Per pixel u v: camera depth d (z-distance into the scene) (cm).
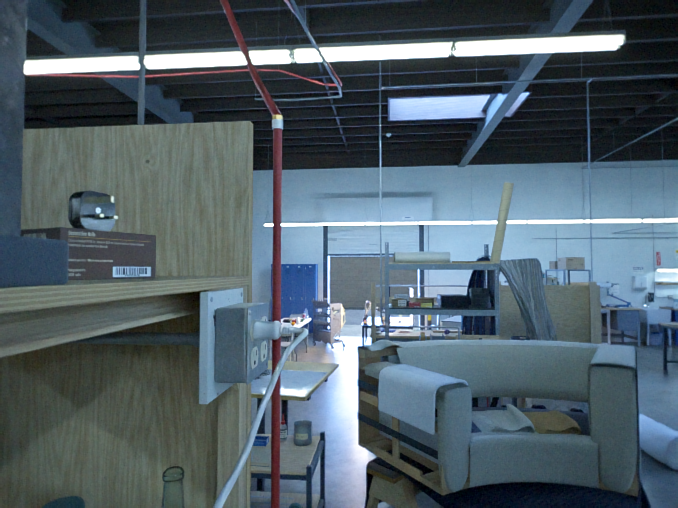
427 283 1165.5
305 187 1210.2
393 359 338.5
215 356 58.6
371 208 1158.9
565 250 1132.5
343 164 1196.7
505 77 713.0
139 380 77.9
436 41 326.5
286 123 936.8
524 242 1143.9
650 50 633.2
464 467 266.6
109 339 64.6
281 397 321.8
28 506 79.1
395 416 290.2
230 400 72.2
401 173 1184.3
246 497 75.1
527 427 296.0
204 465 76.1
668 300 1102.0
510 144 1065.3
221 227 77.5
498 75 714.3
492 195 1157.1
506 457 273.8
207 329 56.8
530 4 533.4
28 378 80.1
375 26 552.3
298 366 418.4
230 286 67.5
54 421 79.3
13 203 40.8
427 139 1025.9
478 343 351.2
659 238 1110.1
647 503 309.7
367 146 1101.5
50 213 81.0
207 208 77.9
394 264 483.6
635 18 574.7
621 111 866.9
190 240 78.0
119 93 782.1
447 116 876.7
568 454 271.7
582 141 1048.1
